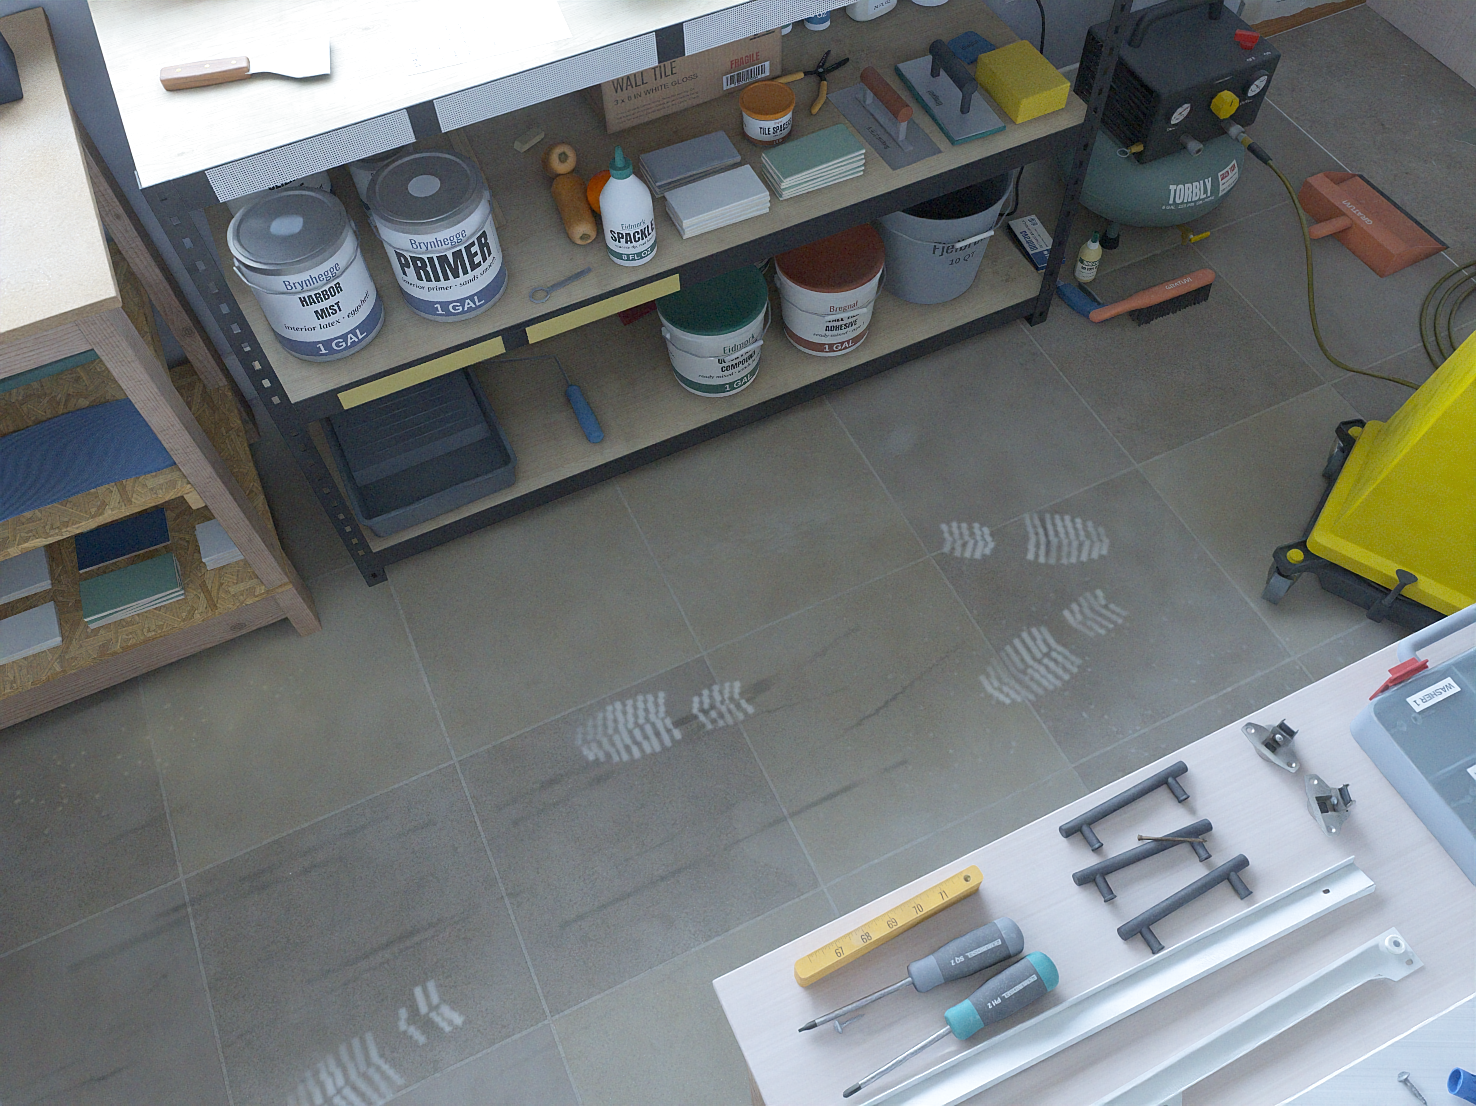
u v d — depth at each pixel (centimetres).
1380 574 195.5
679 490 225.9
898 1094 94.6
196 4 158.5
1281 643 204.9
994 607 210.3
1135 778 108.9
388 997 177.5
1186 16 232.8
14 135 154.0
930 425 232.6
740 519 222.0
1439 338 239.5
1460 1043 94.3
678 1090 169.5
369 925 183.3
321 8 157.2
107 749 200.5
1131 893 103.3
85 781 197.5
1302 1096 92.6
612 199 177.9
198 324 214.7
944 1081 94.8
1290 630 206.1
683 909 183.3
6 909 186.3
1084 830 105.4
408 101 146.2
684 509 223.6
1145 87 232.8
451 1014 175.9
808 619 210.1
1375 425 210.6
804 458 229.2
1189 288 241.5
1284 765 107.8
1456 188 264.1
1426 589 192.8
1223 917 101.9
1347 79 285.4
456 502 212.3
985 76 206.5
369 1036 174.6
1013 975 96.9
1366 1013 97.5
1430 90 282.3
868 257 218.2
